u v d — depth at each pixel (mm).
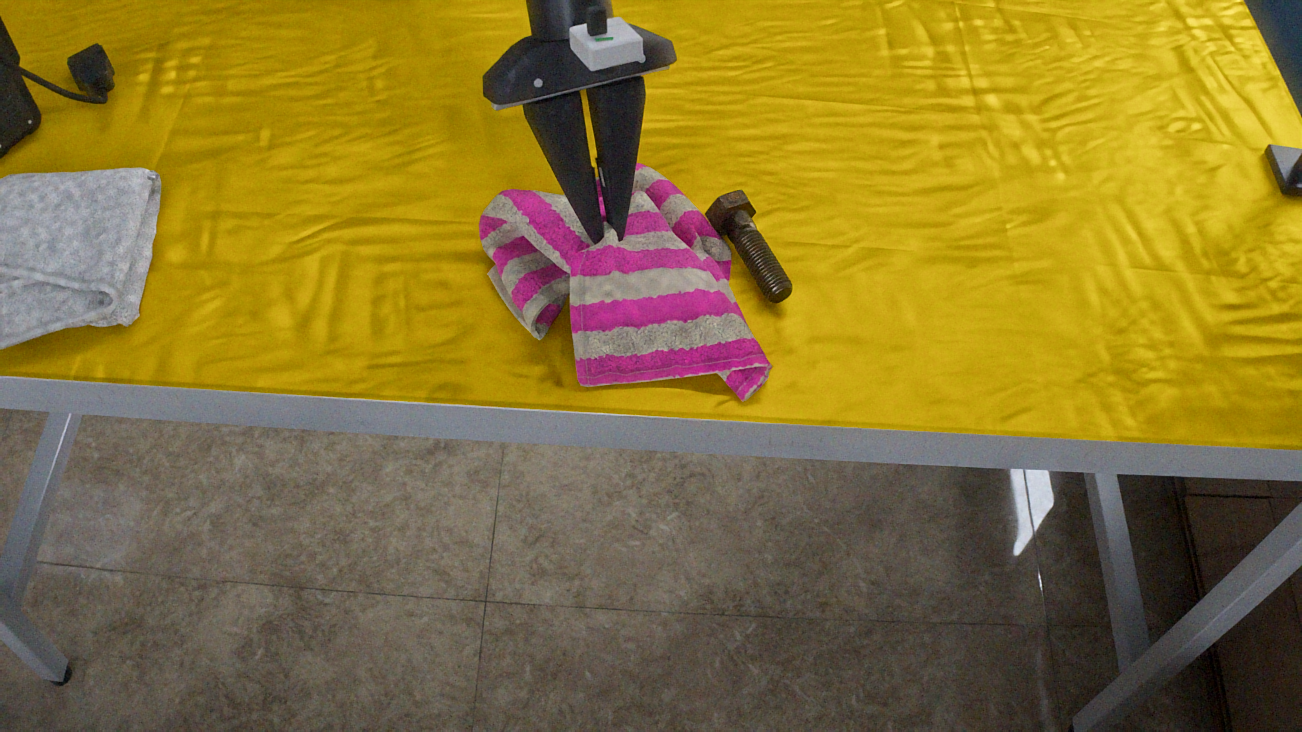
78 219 844
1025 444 834
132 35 1025
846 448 844
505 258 855
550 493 1658
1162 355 879
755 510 1664
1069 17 1133
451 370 825
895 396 838
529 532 1619
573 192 792
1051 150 1008
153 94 977
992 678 1534
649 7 1085
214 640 1488
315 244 886
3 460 1617
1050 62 1084
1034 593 1613
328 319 844
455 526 1616
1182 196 989
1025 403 843
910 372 852
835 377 845
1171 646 1223
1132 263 935
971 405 838
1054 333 884
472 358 833
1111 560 1408
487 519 1626
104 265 813
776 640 1550
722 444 862
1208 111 1065
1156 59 1106
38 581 1510
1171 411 848
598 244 808
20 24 1031
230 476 1635
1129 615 1363
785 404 828
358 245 888
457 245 894
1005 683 1531
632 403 819
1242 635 1361
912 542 1650
